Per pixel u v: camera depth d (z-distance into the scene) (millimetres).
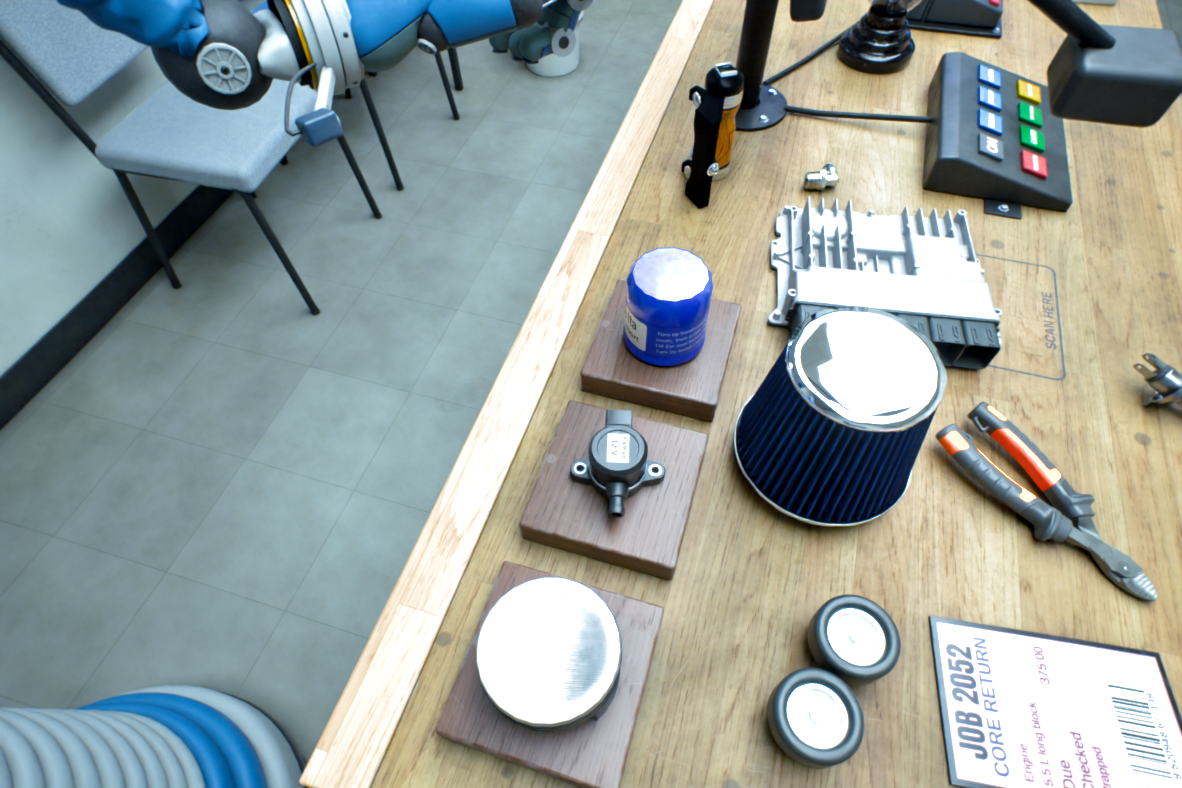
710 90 725
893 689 485
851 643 467
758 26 799
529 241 2066
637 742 468
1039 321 680
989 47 975
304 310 1919
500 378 651
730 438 608
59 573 1485
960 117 798
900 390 457
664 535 524
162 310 1929
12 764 780
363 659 503
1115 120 485
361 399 1738
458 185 2227
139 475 1621
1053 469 558
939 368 466
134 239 1927
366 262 2027
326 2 499
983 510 563
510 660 418
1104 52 473
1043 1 464
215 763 1058
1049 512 538
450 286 1963
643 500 541
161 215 1992
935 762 458
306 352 1831
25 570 1491
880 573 534
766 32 807
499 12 520
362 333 1866
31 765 788
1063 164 796
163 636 1402
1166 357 651
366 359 1813
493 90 2548
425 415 1706
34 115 1612
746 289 712
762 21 794
